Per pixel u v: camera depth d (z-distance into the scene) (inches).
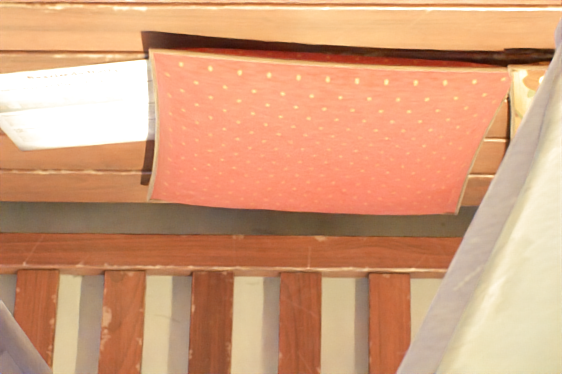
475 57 70.98
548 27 68.38
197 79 69.52
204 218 89.41
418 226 88.87
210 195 79.34
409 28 68.71
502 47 70.04
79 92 74.58
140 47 70.75
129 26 69.08
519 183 1.97
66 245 85.84
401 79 69.70
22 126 77.97
